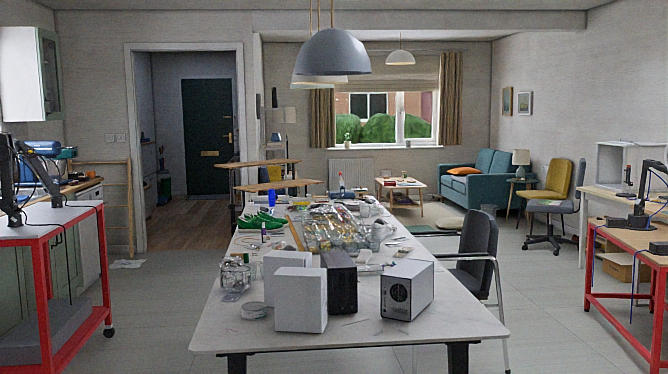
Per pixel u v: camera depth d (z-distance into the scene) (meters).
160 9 5.434
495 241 3.007
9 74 4.278
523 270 4.962
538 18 5.788
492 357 3.257
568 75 6.240
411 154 8.620
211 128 9.468
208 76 9.346
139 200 5.674
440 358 3.254
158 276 4.946
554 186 6.452
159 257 5.585
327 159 8.515
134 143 5.590
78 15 5.387
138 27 5.451
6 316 3.173
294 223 3.442
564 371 3.073
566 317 3.852
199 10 5.479
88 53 5.444
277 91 8.305
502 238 6.167
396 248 2.796
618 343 3.422
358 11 5.616
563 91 6.361
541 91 6.904
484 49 8.491
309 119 8.405
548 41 6.687
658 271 2.814
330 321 1.853
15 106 4.315
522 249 5.653
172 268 5.189
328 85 3.632
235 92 9.423
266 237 3.077
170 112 9.374
